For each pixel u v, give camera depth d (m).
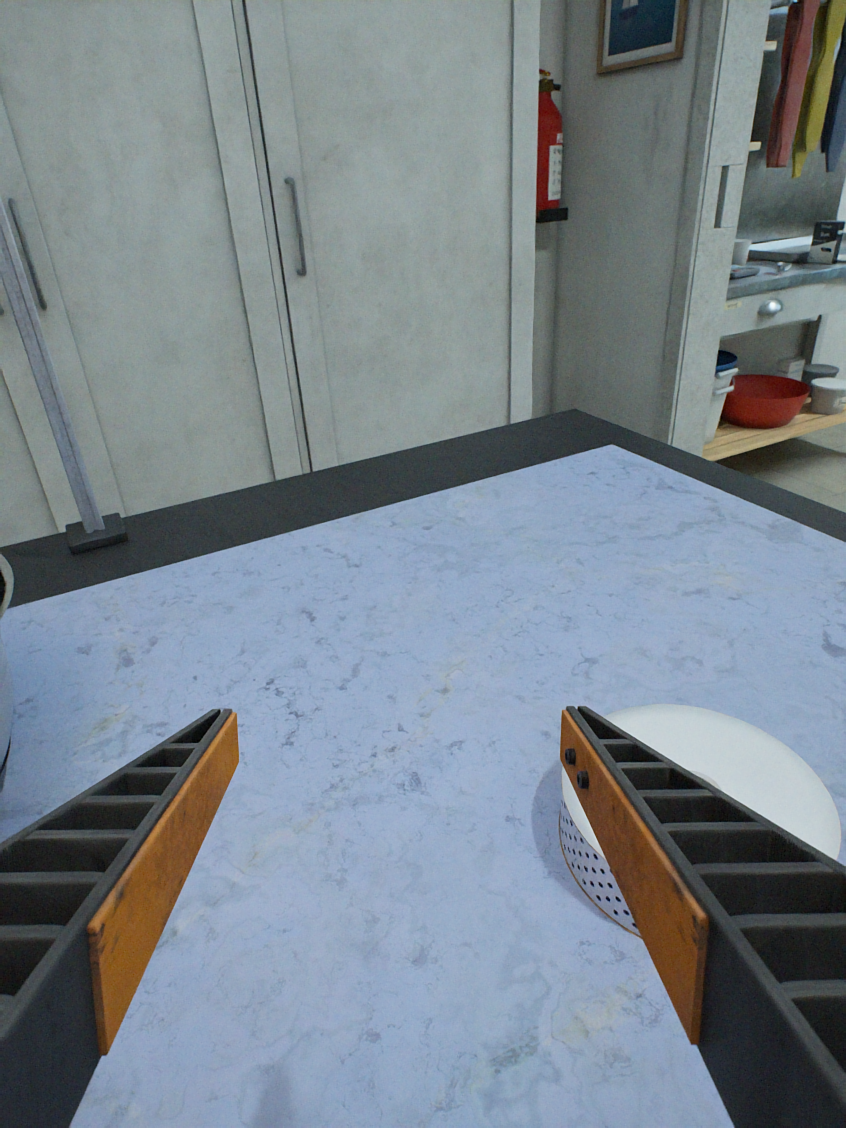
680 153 1.753
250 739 0.497
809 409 2.754
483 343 1.658
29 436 1.305
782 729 0.474
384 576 0.681
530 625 0.596
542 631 0.588
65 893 0.085
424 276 1.523
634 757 0.127
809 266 2.287
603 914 0.368
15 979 0.076
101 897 0.082
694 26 1.626
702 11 1.598
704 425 2.078
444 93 1.382
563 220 2.082
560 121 1.964
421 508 0.809
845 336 3.092
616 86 1.874
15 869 0.094
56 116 1.132
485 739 0.483
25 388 1.269
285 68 1.239
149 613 0.649
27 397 1.276
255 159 1.283
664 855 0.092
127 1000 0.086
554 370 2.450
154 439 1.415
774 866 0.088
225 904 0.386
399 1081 0.307
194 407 1.423
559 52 2.006
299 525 0.793
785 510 0.752
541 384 2.470
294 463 1.565
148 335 1.329
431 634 0.594
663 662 0.543
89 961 0.078
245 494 0.878
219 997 0.343
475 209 1.510
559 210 2.062
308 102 1.283
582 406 2.366
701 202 1.734
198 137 1.230
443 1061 0.313
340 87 1.296
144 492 1.451
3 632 0.637
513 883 0.387
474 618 0.610
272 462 1.542
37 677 0.575
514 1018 0.326
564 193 2.164
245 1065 0.316
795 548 0.679
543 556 0.696
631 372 2.115
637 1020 0.322
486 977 0.343
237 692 0.543
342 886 0.392
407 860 0.403
